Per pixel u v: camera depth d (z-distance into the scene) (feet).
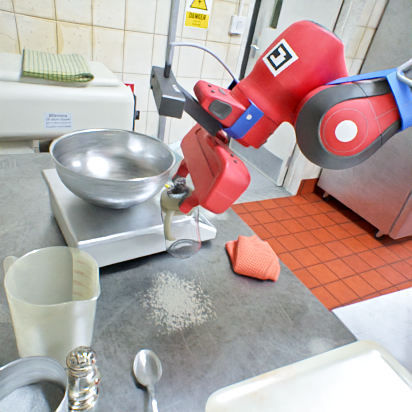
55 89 3.853
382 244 8.911
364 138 1.339
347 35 8.157
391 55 7.961
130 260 2.448
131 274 2.338
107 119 4.247
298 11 9.046
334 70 1.596
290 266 7.483
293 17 9.205
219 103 1.574
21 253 2.322
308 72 1.548
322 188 10.082
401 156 8.020
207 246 2.732
